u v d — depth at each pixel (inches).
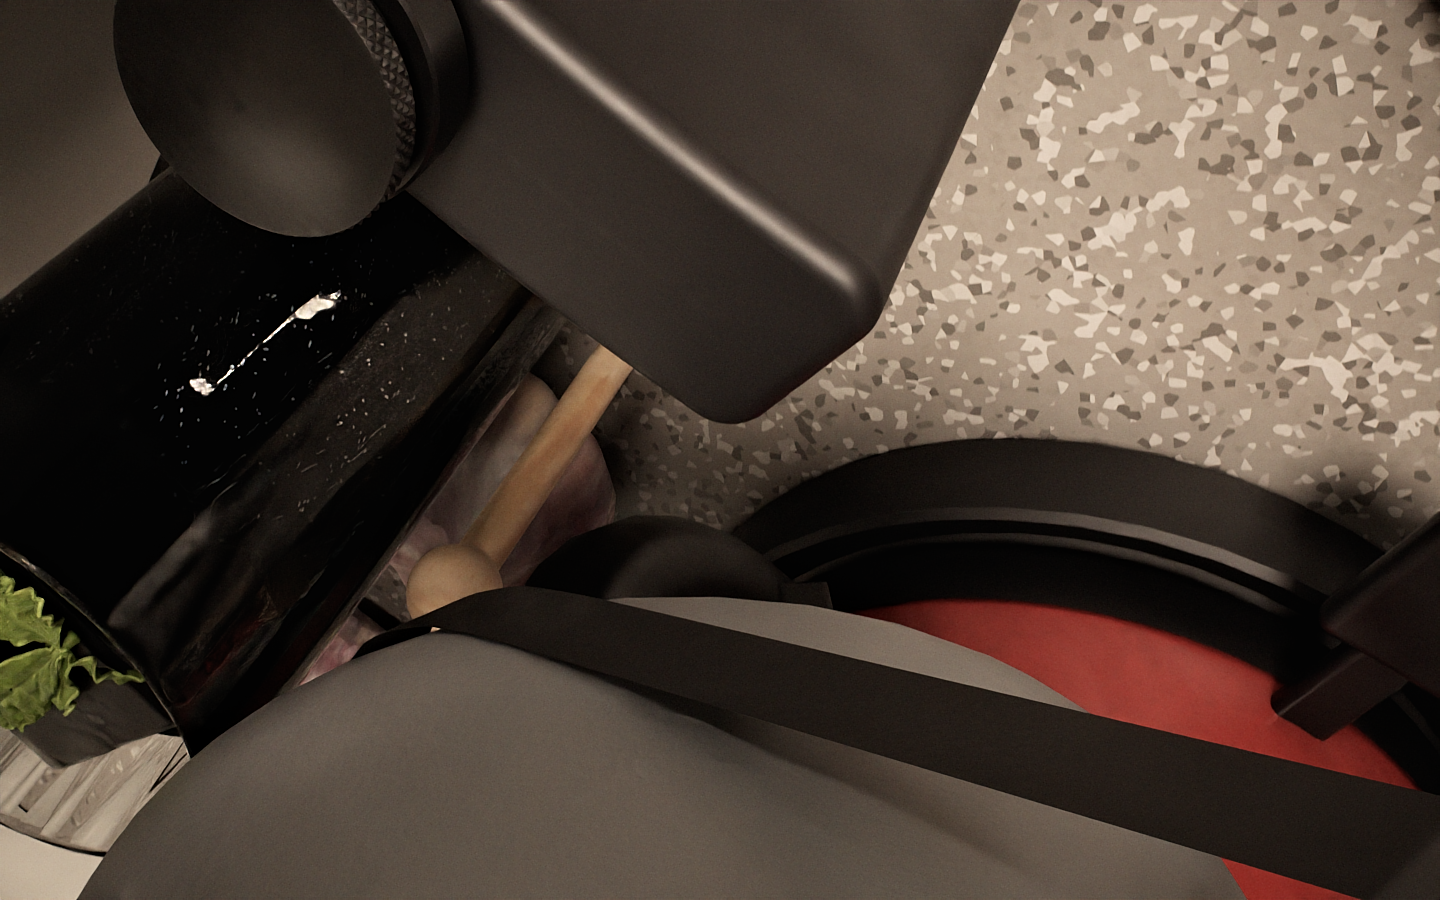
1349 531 9.99
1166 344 9.69
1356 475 9.81
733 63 4.79
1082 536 10.04
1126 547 10.04
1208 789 2.09
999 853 2.63
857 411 10.95
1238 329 9.44
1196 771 2.14
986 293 9.93
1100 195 9.20
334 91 3.96
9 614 6.16
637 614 3.26
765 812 2.62
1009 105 9.04
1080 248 9.48
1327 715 9.11
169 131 4.27
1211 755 2.18
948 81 5.49
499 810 2.66
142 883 2.92
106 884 3.09
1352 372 9.35
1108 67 8.68
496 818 2.64
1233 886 3.14
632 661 3.00
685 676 2.87
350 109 3.99
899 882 2.48
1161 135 8.82
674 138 4.43
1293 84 8.37
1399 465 9.65
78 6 7.78
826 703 2.62
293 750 3.10
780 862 2.49
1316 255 8.95
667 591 8.28
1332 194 8.68
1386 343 9.15
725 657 2.92
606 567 8.10
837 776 2.75
